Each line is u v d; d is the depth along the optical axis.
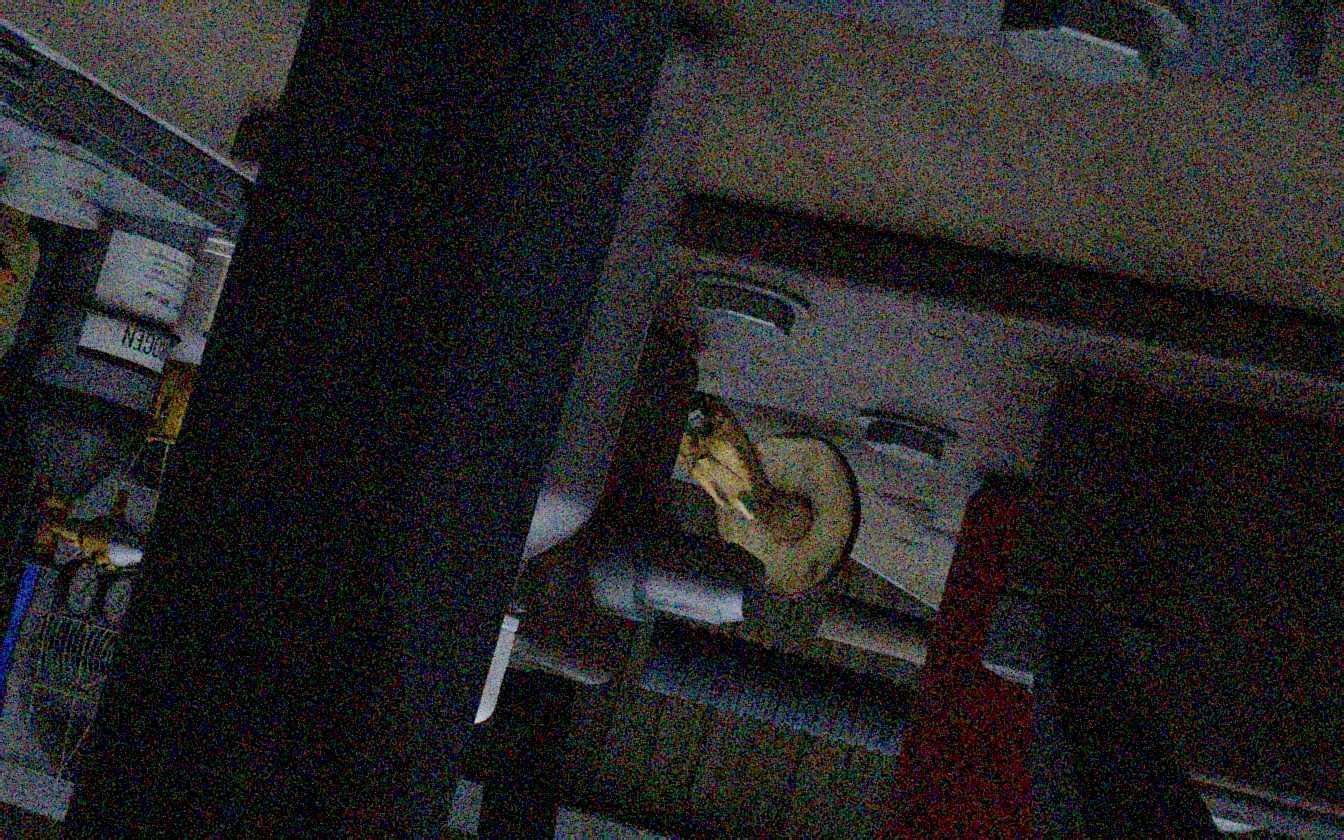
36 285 3.144
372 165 0.217
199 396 0.217
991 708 0.546
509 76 0.214
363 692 0.140
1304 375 0.346
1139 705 0.135
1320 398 0.353
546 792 0.464
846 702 0.993
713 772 5.445
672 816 5.457
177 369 4.847
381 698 0.142
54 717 5.962
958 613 0.560
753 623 5.487
